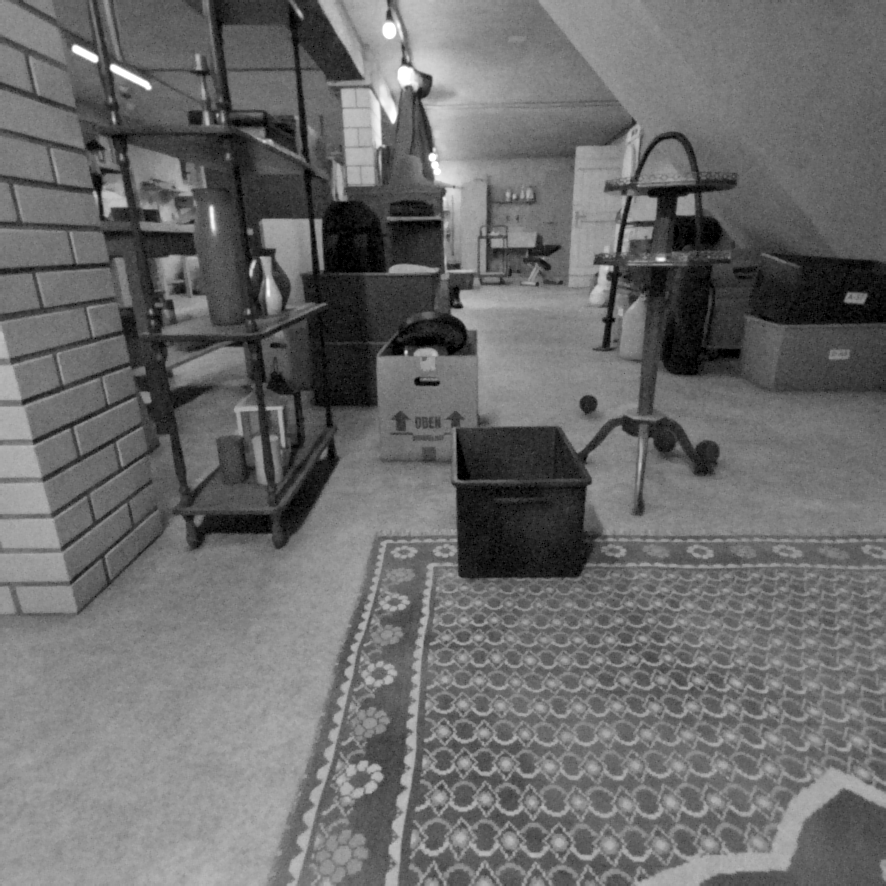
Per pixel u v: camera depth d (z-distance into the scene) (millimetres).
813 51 2791
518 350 4069
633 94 3636
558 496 1240
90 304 1265
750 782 818
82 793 826
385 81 6026
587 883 694
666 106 3376
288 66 5600
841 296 2723
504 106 7350
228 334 1270
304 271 3484
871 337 2796
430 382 1968
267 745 894
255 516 1641
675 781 819
